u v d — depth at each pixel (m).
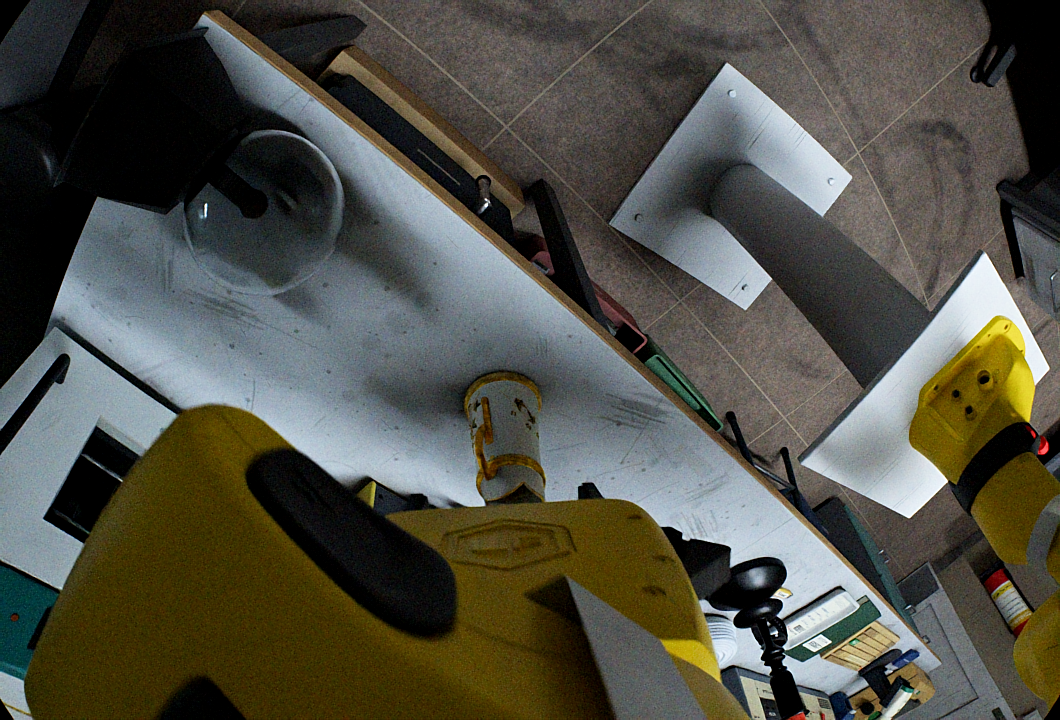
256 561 0.054
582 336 0.513
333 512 0.069
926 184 1.238
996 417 0.505
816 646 1.024
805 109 1.115
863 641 1.068
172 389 0.498
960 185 1.240
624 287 1.355
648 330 1.435
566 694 0.057
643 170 1.185
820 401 1.660
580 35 1.000
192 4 0.838
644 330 1.435
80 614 0.056
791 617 0.918
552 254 0.916
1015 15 0.943
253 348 0.483
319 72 0.984
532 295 0.483
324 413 0.535
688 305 1.402
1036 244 1.161
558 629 0.073
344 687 0.050
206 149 0.292
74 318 0.435
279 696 0.051
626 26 0.994
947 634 2.209
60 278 0.860
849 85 1.077
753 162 1.177
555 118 1.101
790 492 1.633
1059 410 1.957
